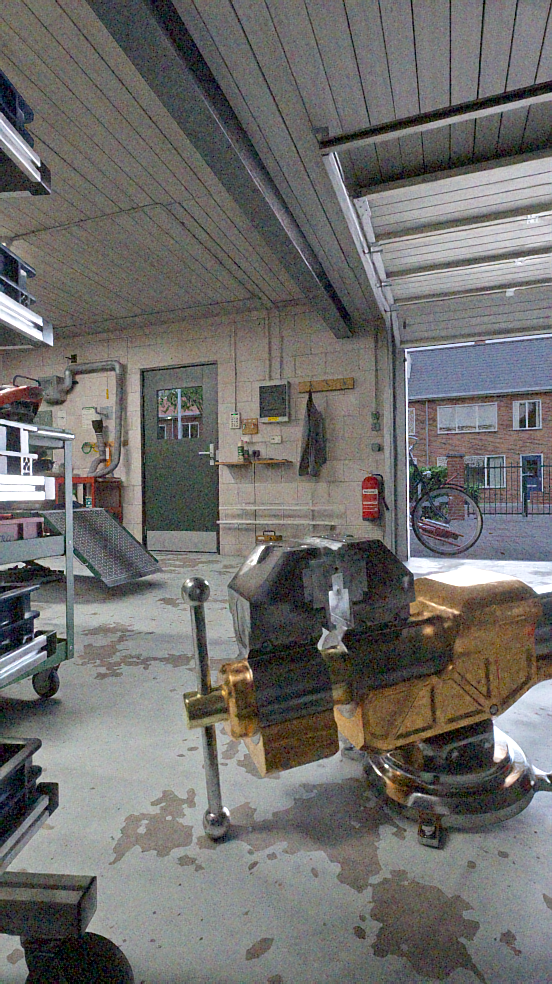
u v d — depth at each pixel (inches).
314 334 188.07
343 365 184.43
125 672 69.91
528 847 34.72
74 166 108.28
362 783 42.58
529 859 33.59
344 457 184.47
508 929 28.27
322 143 82.62
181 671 70.01
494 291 146.43
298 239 124.41
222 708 35.28
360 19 65.66
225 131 78.55
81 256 149.14
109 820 38.19
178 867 33.29
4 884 22.75
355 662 37.32
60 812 39.23
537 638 42.74
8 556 53.40
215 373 202.07
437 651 39.50
